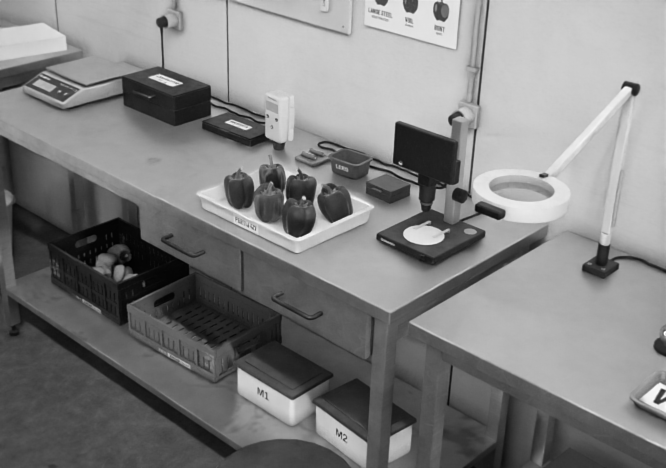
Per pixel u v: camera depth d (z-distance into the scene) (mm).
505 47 2595
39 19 4059
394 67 2869
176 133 3137
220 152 3016
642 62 2351
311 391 2978
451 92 2758
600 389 2015
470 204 2751
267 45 3198
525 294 2334
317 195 2743
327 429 2898
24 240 4365
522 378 2043
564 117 2540
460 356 2142
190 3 3391
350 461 2845
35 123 3175
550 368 2074
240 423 2980
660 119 2365
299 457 2206
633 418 1935
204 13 3358
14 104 3317
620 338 2182
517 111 2630
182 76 3306
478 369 2118
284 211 2514
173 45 3523
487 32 2618
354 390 2945
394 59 2860
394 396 3120
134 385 3467
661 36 2300
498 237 2583
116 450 3165
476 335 2175
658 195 2429
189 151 3015
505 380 2076
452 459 2866
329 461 2197
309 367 3040
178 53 3518
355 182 2855
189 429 3267
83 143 3045
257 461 2190
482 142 2739
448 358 2222
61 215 4428
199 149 3031
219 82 3415
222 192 2716
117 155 2972
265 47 3207
